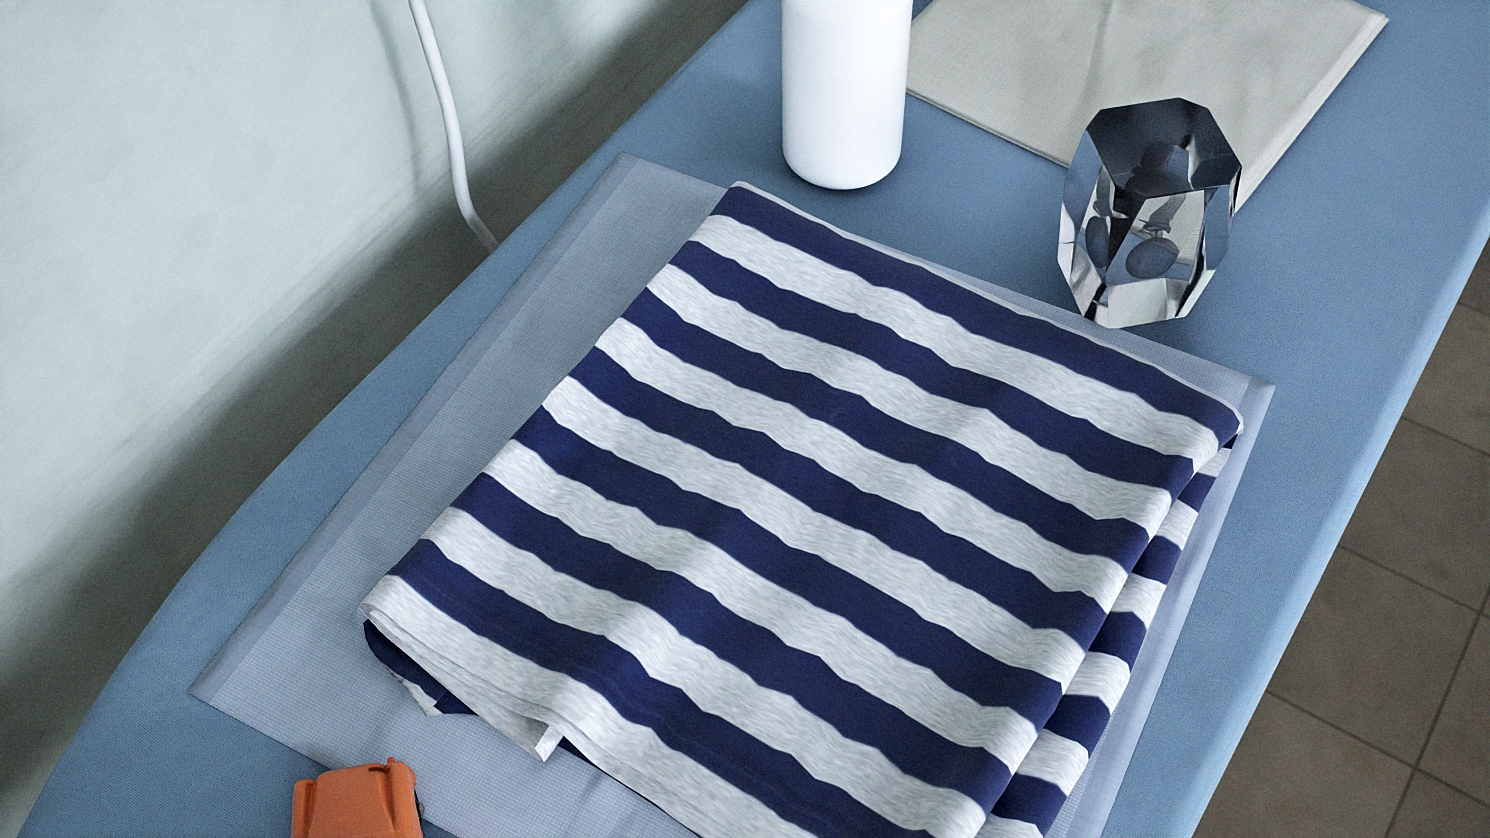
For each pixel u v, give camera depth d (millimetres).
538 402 585
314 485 565
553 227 642
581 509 544
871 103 609
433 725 504
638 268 626
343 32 580
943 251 629
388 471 567
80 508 572
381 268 669
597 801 487
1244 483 555
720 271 606
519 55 687
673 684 505
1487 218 636
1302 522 545
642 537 536
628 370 577
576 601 521
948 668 503
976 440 553
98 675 625
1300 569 534
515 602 522
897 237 634
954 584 520
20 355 514
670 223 641
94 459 567
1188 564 535
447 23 632
